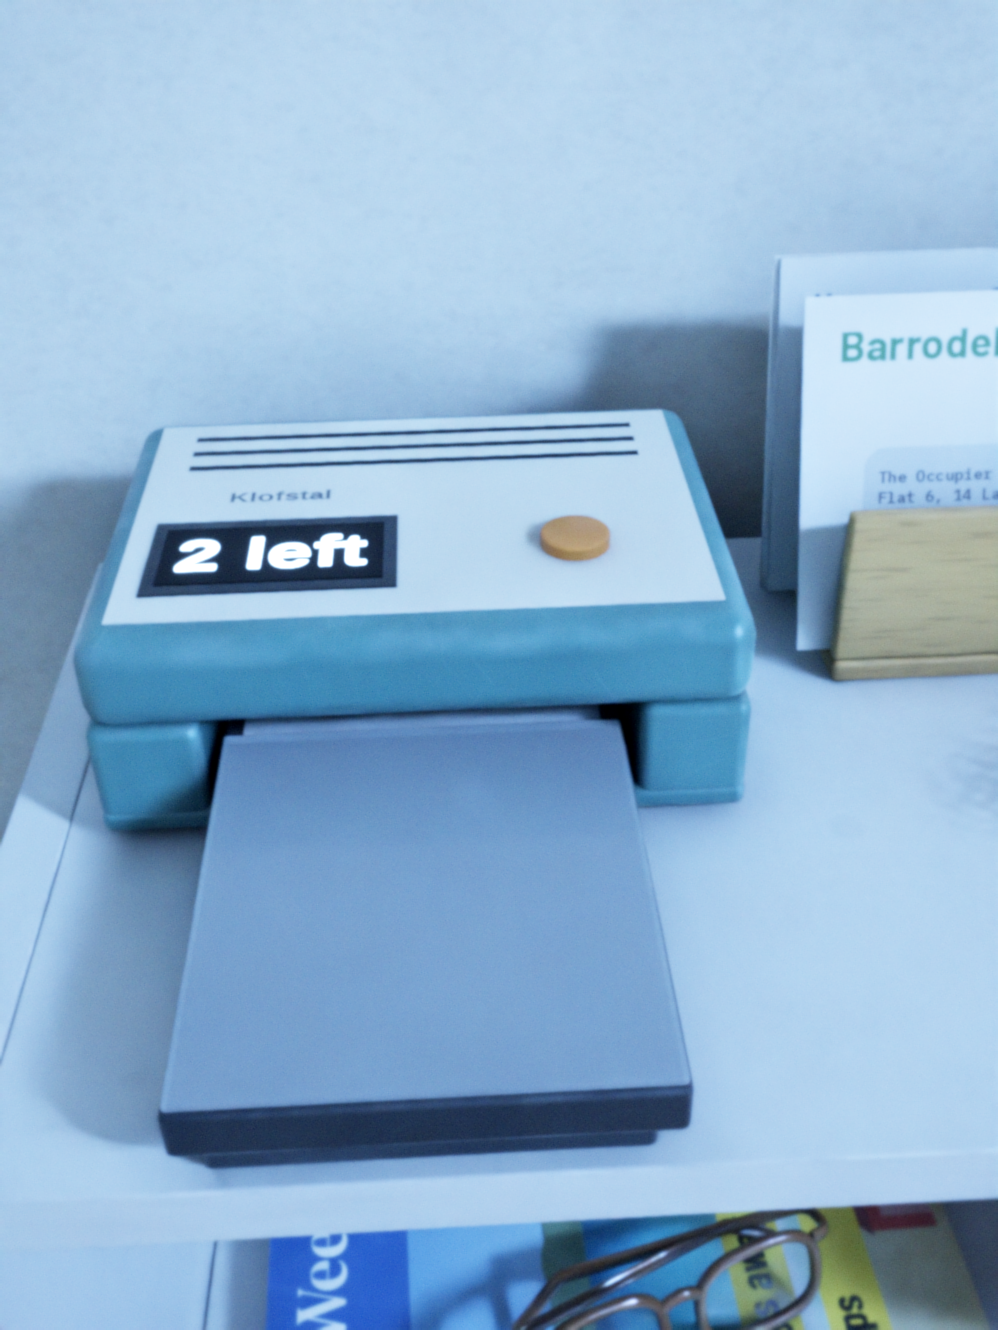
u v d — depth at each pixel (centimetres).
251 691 37.3
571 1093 29.8
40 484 53.3
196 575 39.0
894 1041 34.0
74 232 48.1
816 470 44.5
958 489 44.9
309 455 45.0
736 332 51.3
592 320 50.8
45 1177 31.3
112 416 51.9
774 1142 31.7
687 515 41.5
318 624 37.2
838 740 43.5
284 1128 29.8
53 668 58.0
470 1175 31.2
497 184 47.9
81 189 47.3
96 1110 32.7
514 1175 31.2
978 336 43.7
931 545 43.2
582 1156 31.5
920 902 37.8
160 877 39.0
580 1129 30.3
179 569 39.3
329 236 48.6
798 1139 31.8
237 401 51.8
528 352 51.3
